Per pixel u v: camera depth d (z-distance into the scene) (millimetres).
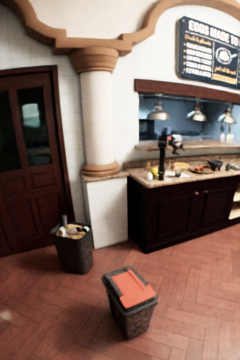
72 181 2315
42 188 2222
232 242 2597
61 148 2071
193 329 1551
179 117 6251
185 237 2603
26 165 2027
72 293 1925
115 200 2340
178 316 1676
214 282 2000
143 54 1895
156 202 2162
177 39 1921
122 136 2295
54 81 1709
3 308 1717
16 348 1383
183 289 1945
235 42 2114
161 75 2092
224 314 1651
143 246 2453
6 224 2226
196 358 1329
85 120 1949
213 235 2757
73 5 1332
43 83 1703
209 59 2129
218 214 2710
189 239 2658
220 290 1900
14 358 1307
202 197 2417
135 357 1368
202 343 1433
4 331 1505
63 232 1946
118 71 1903
